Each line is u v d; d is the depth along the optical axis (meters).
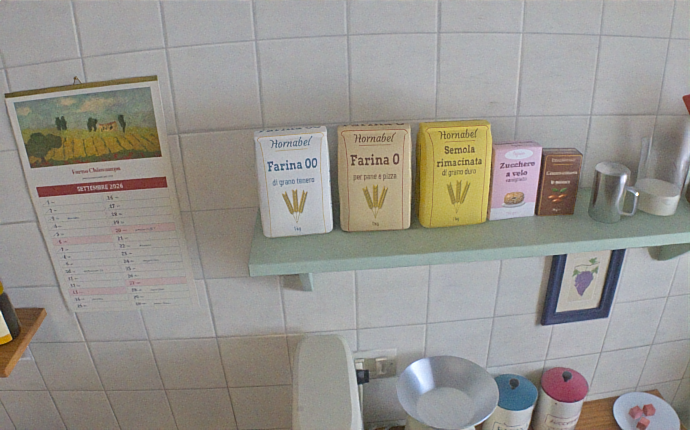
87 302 1.022
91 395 1.147
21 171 0.886
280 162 0.793
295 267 0.792
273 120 0.889
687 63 0.893
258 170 0.795
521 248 0.810
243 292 1.043
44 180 0.894
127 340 1.078
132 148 0.884
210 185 0.934
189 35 0.811
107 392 1.145
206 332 1.083
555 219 0.884
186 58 0.827
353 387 0.924
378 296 1.074
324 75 0.861
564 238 0.825
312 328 1.098
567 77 0.893
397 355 1.152
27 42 0.784
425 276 1.061
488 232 0.851
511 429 1.126
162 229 0.961
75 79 0.812
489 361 1.186
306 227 0.847
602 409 1.258
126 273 0.998
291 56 0.842
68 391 1.137
